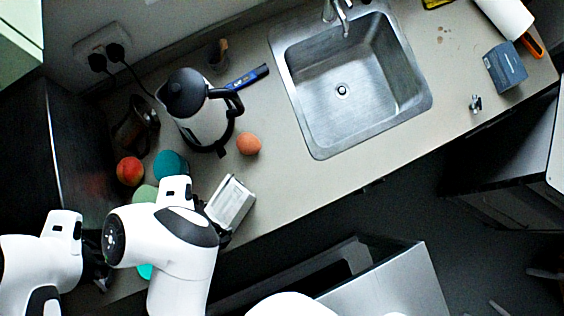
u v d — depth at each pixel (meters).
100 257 0.589
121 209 0.396
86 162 0.702
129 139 0.821
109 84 0.871
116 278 0.813
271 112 0.888
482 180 1.277
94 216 0.666
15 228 0.555
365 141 0.866
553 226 1.123
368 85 1.070
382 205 1.716
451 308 1.599
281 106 0.891
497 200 1.249
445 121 0.871
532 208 1.108
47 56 0.667
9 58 0.284
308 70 1.086
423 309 0.786
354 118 1.050
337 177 0.850
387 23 0.947
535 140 0.991
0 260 0.293
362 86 1.070
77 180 0.642
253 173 0.858
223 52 0.916
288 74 0.905
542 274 1.469
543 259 1.563
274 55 0.917
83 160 0.691
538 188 0.952
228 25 0.893
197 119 0.693
